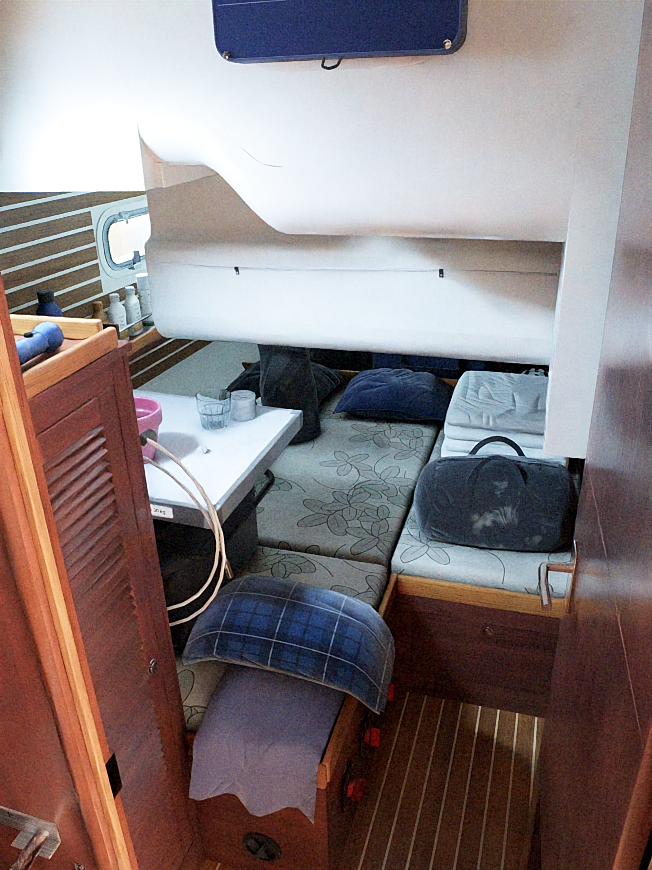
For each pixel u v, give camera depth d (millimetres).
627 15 986
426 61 1091
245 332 1865
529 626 1957
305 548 2106
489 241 1615
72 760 742
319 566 2004
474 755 1970
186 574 1638
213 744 1441
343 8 1041
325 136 1184
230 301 1829
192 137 1258
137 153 1295
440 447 2650
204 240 1807
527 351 1663
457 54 1074
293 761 1400
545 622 1936
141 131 1279
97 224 2414
